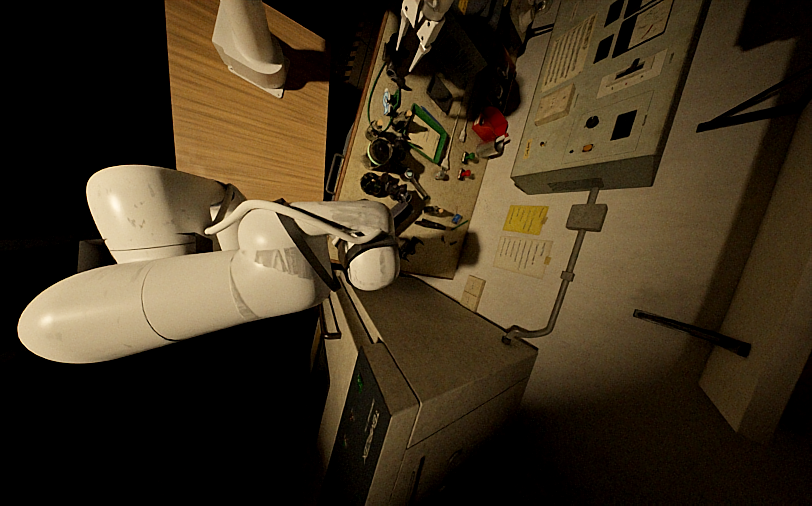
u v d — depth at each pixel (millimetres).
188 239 182
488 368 380
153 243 163
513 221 728
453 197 812
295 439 1353
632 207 459
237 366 1185
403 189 523
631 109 384
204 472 1051
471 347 452
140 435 980
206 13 417
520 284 660
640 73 380
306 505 432
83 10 652
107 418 897
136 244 157
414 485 288
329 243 558
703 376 324
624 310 436
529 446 534
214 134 469
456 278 928
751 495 276
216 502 958
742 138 346
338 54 1140
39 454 795
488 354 440
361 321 498
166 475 994
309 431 551
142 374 941
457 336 493
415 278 1138
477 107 783
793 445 260
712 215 360
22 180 654
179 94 422
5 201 631
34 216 611
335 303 582
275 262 152
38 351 97
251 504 934
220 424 1193
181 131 436
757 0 358
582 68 481
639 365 399
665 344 377
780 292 213
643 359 397
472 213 909
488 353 445
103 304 107
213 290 135
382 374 284
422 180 701
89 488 871
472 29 515
